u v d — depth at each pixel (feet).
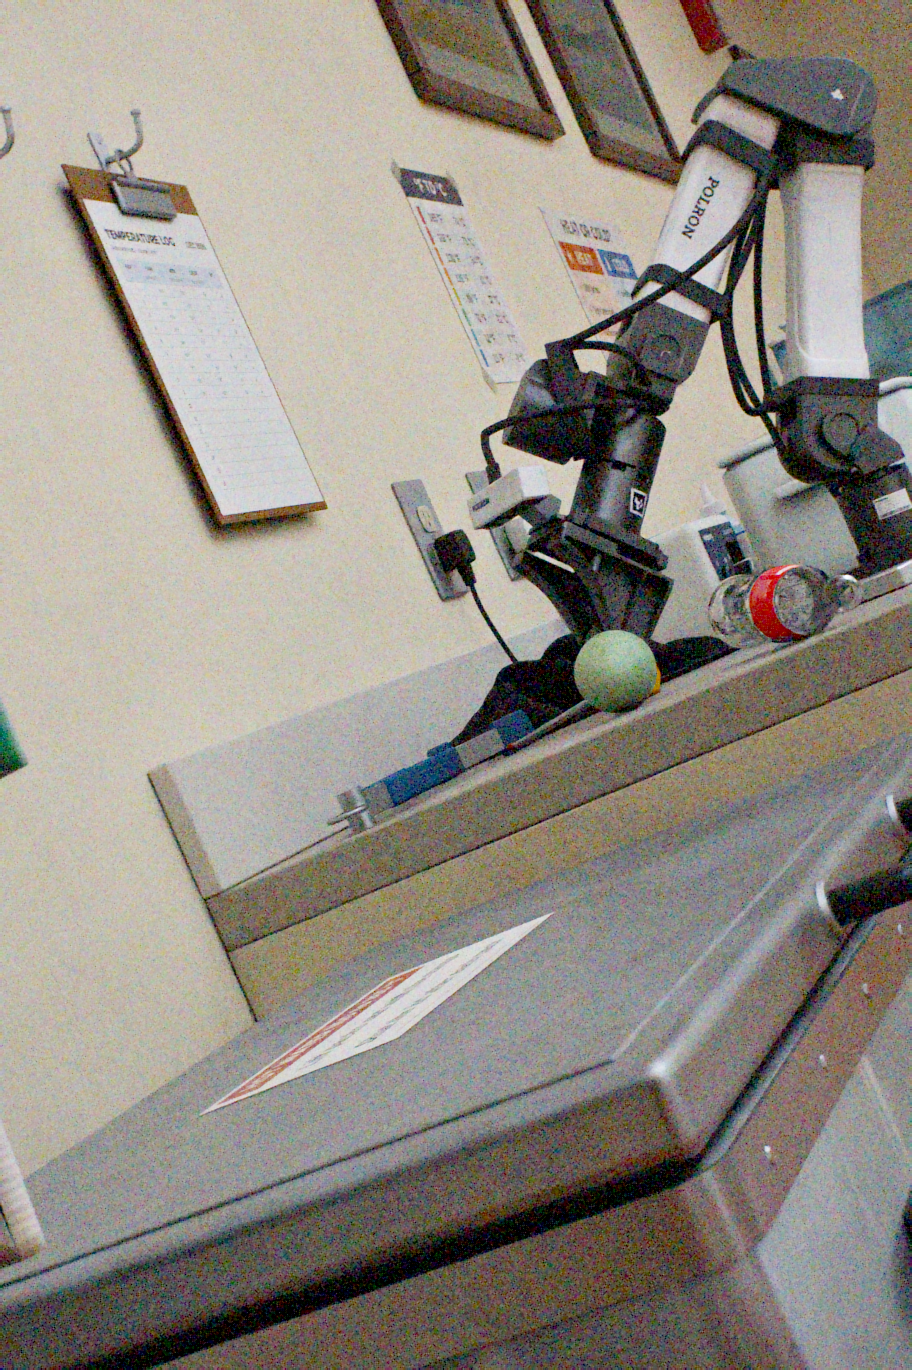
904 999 3.054
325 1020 3.641
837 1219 2.405
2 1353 2.403
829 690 4.650
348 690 6.393
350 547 6.823
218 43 7.517
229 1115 3.011
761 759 4.716
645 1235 2.146
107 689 5.178
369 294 7.889
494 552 8.006
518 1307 2.199
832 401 5.792
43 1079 4.370
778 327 13.991
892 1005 2.982
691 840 3.924
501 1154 2.186
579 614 5.711
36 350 5.516
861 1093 2.681
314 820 5.718
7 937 4.447
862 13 20.265
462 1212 2.208
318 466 6.848
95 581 5.326
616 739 4.811
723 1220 2.137
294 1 8.430
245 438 6.299
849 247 5.868
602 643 5.243
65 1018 4.516
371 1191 2.237
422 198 8.890
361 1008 3.572
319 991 4.167
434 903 4.998
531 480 5.481
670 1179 2.183
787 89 5.795
